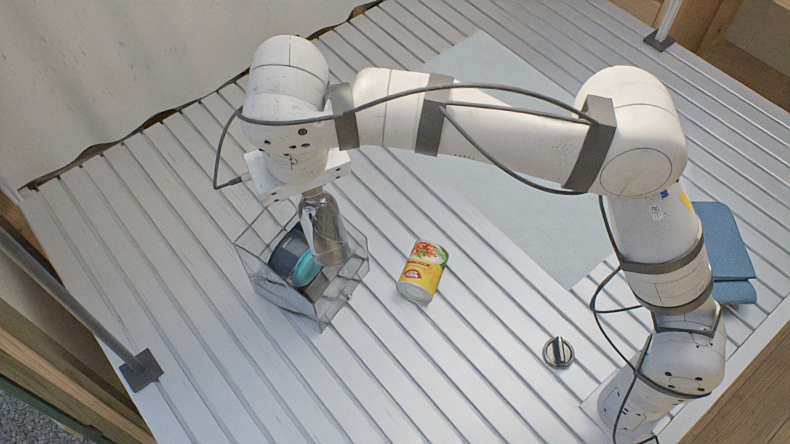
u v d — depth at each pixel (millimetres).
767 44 2276
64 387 1302
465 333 1160
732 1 2215
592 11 1676
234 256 1253
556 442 1050
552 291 1208
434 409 1082
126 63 1328
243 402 1101
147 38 1306
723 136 1428
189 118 1462
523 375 1115
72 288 1214
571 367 1123
